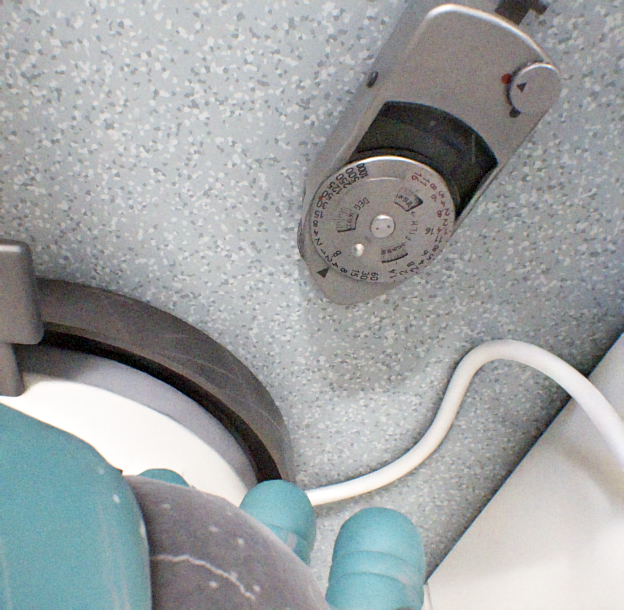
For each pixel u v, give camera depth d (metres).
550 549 0.227
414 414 0.247
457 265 0.208
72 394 0.191
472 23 0.144
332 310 0.219
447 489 0.272
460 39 0.146
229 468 0.217
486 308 0.218
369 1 0.163
